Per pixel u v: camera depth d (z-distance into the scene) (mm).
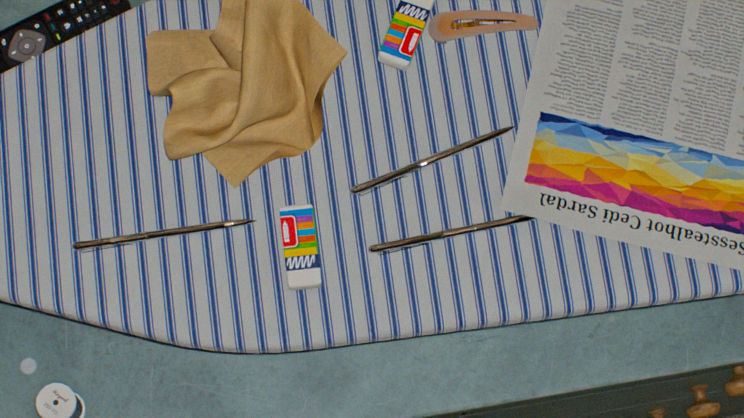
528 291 1017
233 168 1020
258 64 993
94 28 1067
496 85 1061
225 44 1015
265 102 1003
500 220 1025
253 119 1001
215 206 1029
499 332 1110
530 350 1107
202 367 1097
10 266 1013
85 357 1097
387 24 1072
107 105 1049
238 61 1025
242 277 1015
